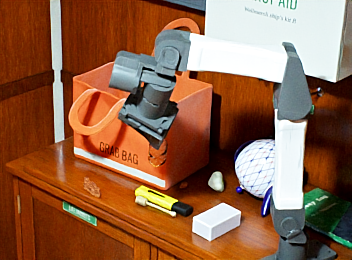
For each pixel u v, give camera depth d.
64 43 2.466
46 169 2.010
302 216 1.572
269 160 1.825
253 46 1.454
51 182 1.930
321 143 1.923
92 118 2.004
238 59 1.444
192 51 1.427
